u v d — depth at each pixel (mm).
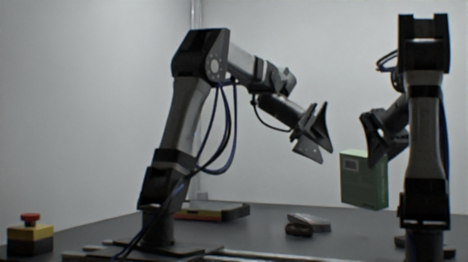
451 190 2201
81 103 1902
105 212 2016
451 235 1806
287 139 2390
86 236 1744
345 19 2315
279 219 2051
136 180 2169
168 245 1427
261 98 1769
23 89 1687
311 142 1810
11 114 1650
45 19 1758
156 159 1463
